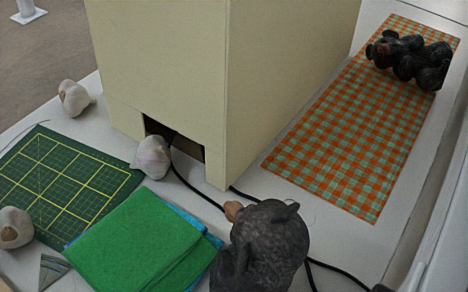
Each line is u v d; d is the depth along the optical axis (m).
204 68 0.448
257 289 0.365
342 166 0.624
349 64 0.830
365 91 0.766
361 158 0.638
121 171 0.597
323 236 0.534
